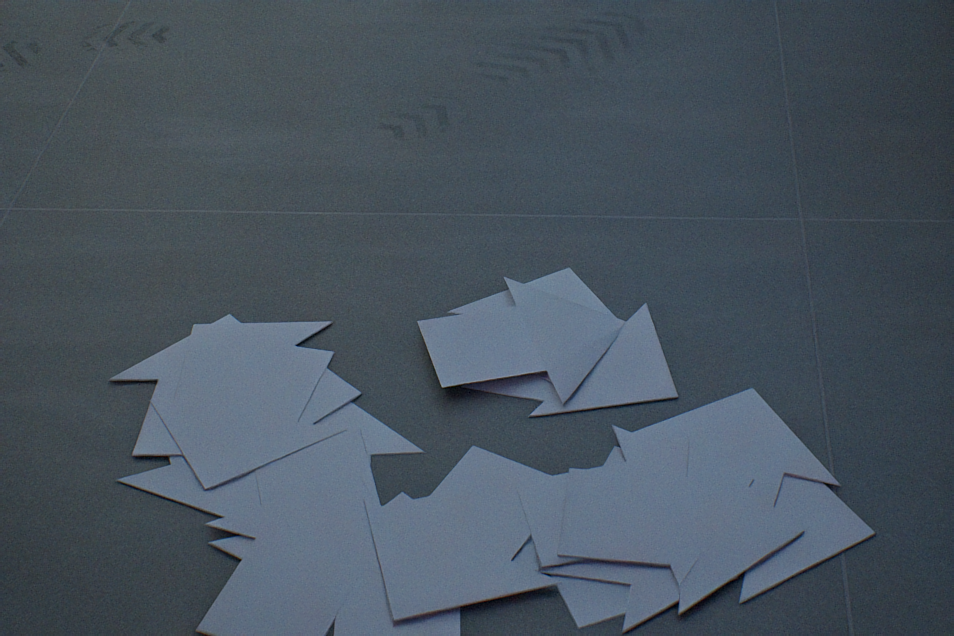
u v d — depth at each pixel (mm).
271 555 909
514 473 954
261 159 1258
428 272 1128
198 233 1179
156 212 1204
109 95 1351
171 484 963
